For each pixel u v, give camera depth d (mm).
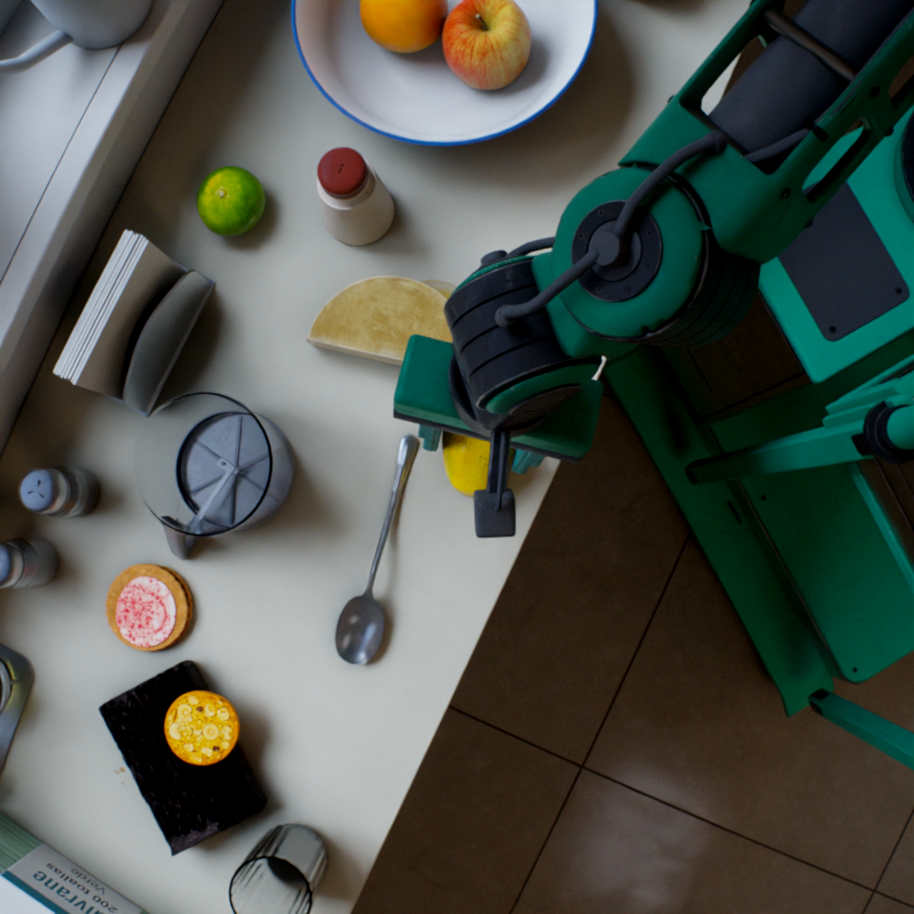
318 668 836
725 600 1724
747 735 1714
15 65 671
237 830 831
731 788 1710
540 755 1719
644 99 851
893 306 959
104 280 728
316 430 844
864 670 1497
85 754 836
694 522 1584
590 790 1715
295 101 857
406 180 852
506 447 599
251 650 838
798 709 1607
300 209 852
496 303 502
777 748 1712
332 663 836
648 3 855
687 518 1584
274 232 852
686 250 432
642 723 1718
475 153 852
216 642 838
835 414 873
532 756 1719
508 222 849
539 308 468
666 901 1704
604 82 852
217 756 794
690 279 434
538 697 1724
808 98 424
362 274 849
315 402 845
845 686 1714
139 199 856
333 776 832
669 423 1591
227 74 859
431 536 839
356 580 838
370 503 841
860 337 959
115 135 749
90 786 835
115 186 840
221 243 852
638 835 1710
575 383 517
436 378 637
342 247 850
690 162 438
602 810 1713
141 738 812
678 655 1722
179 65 846
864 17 409
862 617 1501
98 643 840
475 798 1718
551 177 849
